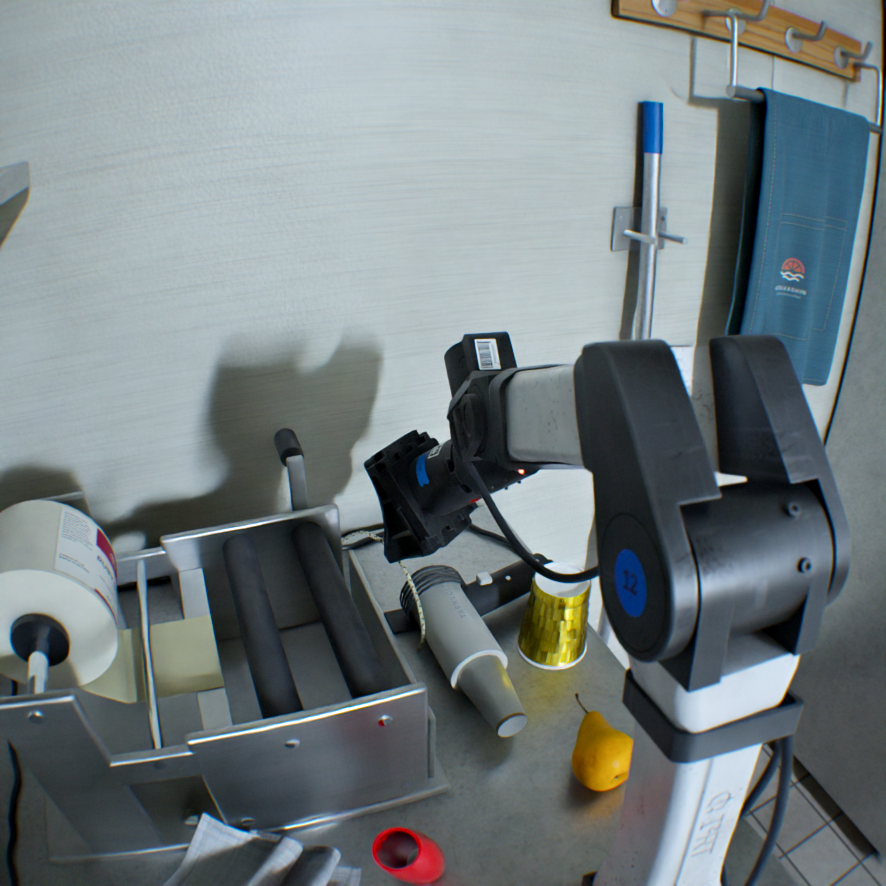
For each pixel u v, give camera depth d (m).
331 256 0.736
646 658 0.236
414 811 0.534
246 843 0.480
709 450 0.287
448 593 0.699
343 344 0.792
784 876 0.435
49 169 0.571
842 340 1.147
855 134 0.811
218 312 0.717
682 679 0.233
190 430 0.768
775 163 0.774
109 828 0.434
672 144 0.820
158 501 0.793
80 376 0.686
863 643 1.192
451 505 0.581
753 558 0.224
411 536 0.638
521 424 0.415
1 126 0.525
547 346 0.898
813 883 1.110
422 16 0.636
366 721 0.467
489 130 0.729
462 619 0.665
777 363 0.261
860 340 1.125
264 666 0.496
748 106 0.831
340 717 0.454
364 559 0.847
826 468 0.244
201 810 0.506
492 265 0.814
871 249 1.048
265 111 0.632
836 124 0.793
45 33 0.497
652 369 0.249
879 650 1.147
